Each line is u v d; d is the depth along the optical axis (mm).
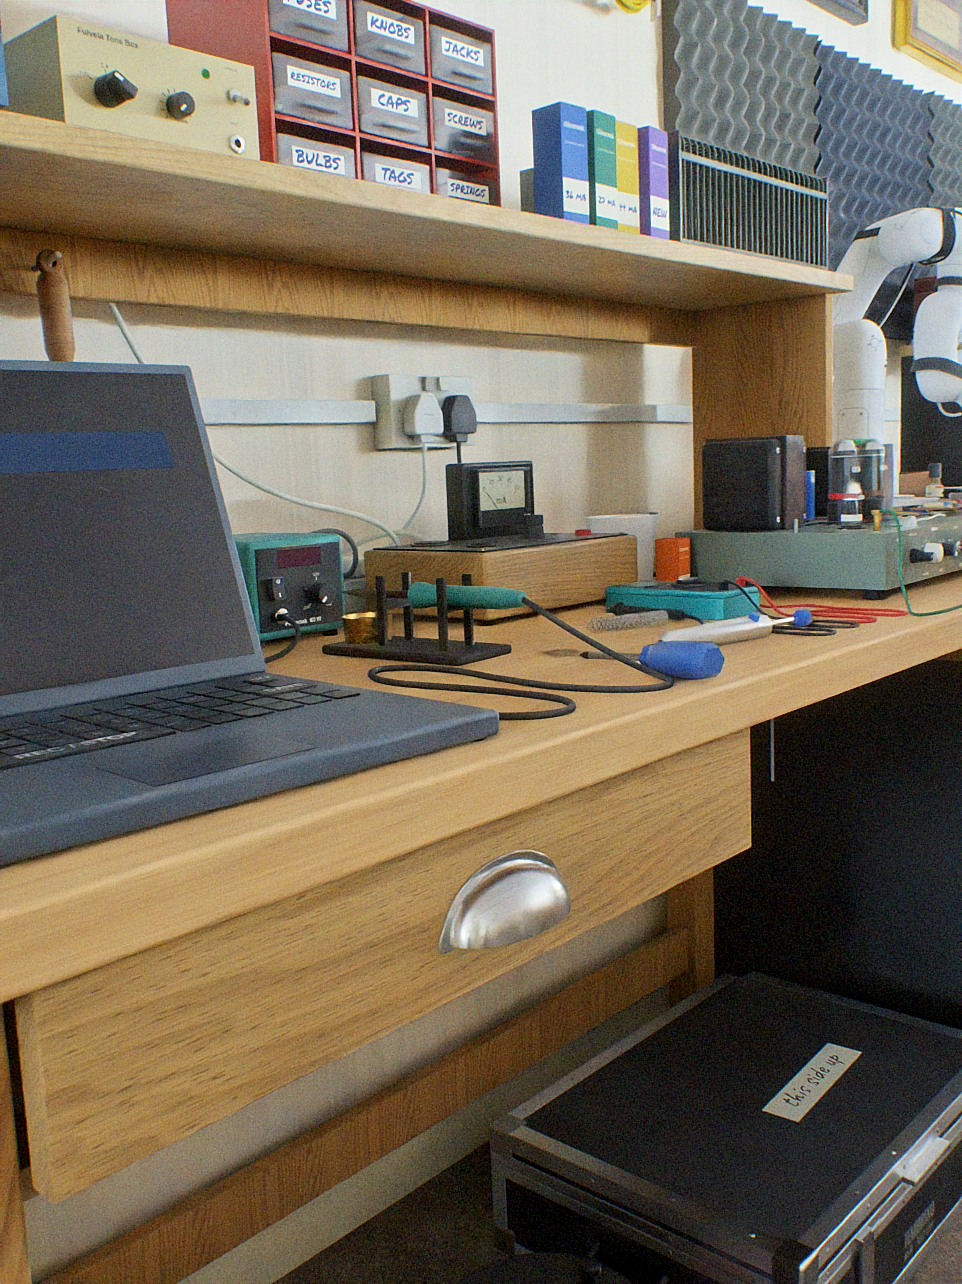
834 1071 1501
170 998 502
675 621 1116
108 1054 481
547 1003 1657
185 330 1243
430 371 1510
